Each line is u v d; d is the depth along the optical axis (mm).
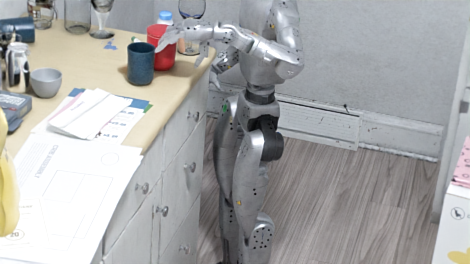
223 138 3369
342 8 4370
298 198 4191
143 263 2927
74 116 2682
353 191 4269
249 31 2811
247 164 3157
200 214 4036
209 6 4536
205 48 2832
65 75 2938
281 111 4605
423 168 4478
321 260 3828
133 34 3222
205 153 4451
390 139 4554
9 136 2614
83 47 3111
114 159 2524
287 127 4616
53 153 2527
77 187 2399
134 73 2885
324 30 4436
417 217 4133
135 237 2798
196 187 3340
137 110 2783
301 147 4560
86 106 2737
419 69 4394
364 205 4182
